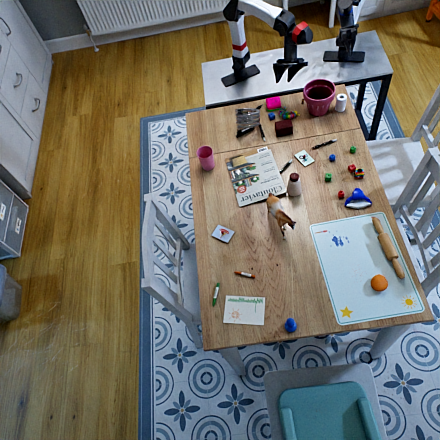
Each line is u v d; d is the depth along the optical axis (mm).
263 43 3447
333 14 3321
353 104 2962
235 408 2060
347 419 1492
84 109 3351
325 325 1466
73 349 2337
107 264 2585
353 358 2100
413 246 2356
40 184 3005
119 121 3223
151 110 3235
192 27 3697
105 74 3538
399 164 2111
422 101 2886
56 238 2742
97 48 3724
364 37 2185
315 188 1763
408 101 2904
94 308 2445
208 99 2122
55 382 2258
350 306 1485
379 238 1572
